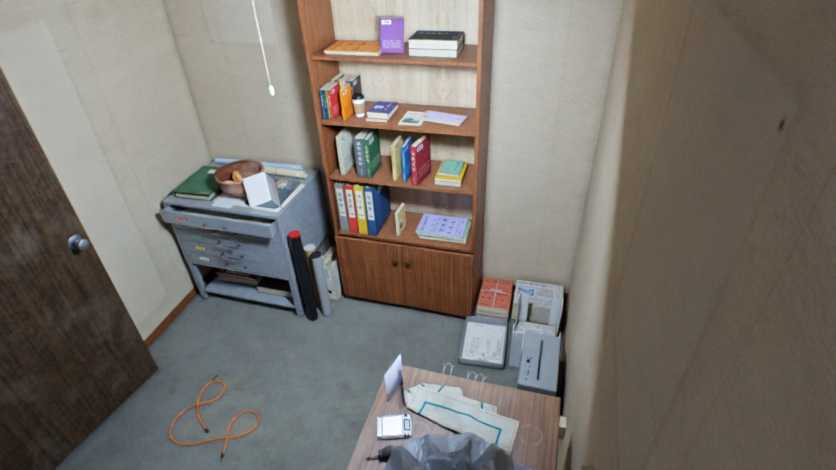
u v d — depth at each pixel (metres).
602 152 2.126
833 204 0.346
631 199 1.215
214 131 3.135
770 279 0.427
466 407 1.688
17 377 2.090
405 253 2.818
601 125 2.358
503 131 2.583
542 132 2.526
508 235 2.955
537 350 2.354
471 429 1.612
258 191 2.708
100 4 2.349
